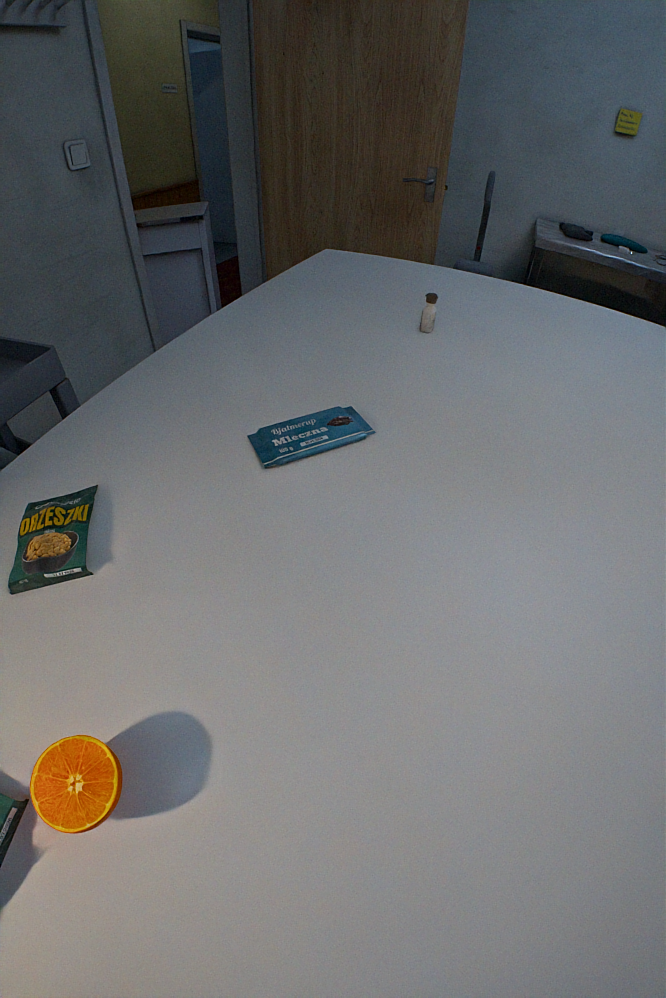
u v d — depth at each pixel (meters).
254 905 0.225
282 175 1.714
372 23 1.137
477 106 1.495
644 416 0.628
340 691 0.334
